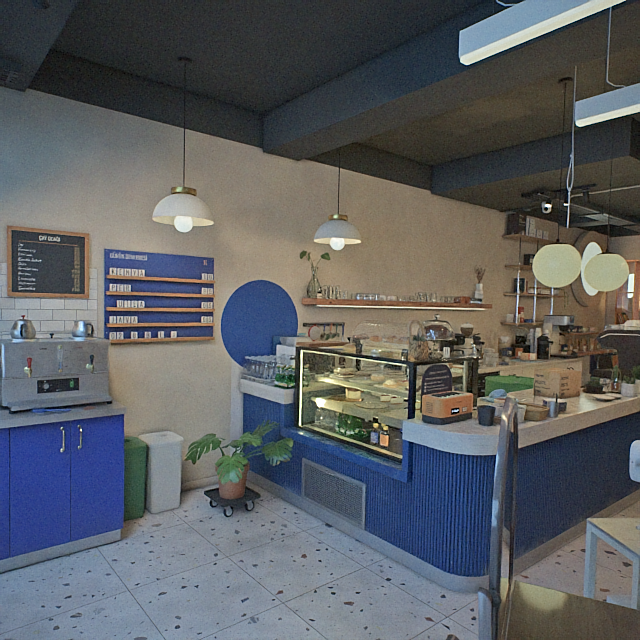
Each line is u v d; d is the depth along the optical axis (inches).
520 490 116.78
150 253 152.70
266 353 181.80
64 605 101.96
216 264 167.42
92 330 129.65
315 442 142.63
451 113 171.13
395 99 128.88
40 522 115.74
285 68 141.24
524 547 119.14
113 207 145.74
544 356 267.75
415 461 116.94
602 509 147.31
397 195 221.18
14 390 119.54
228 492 146.78
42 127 133.38
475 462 107.67
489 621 40.27
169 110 154.73
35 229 132.58
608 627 55.22
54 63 134.42
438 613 102.16
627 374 173.38
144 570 115.68
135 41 128.66
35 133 132.44
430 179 234.79
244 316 175.21
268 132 173.67
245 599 105.32
